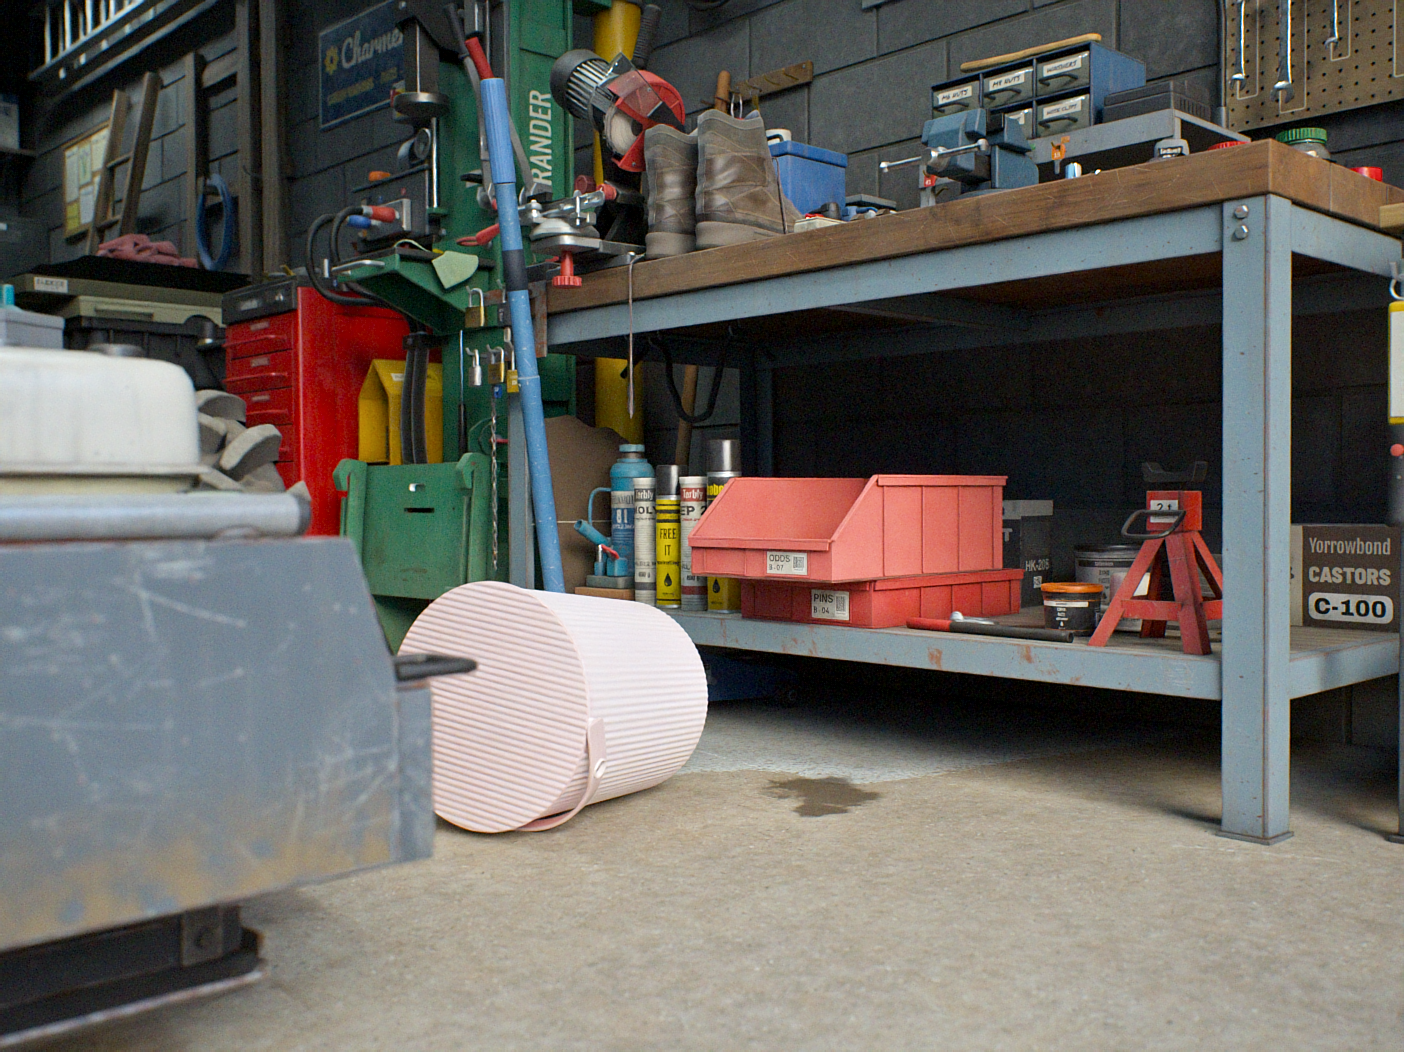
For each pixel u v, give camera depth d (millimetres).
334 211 4850
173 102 5837
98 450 1027
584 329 2639
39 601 733
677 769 1966
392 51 4534
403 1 3141
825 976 1231
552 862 1621
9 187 7304
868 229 2108
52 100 6914
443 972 1248
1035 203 1891
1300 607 2172
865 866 1594
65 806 743
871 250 2104
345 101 4766
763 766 2187
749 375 3294
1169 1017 1129
